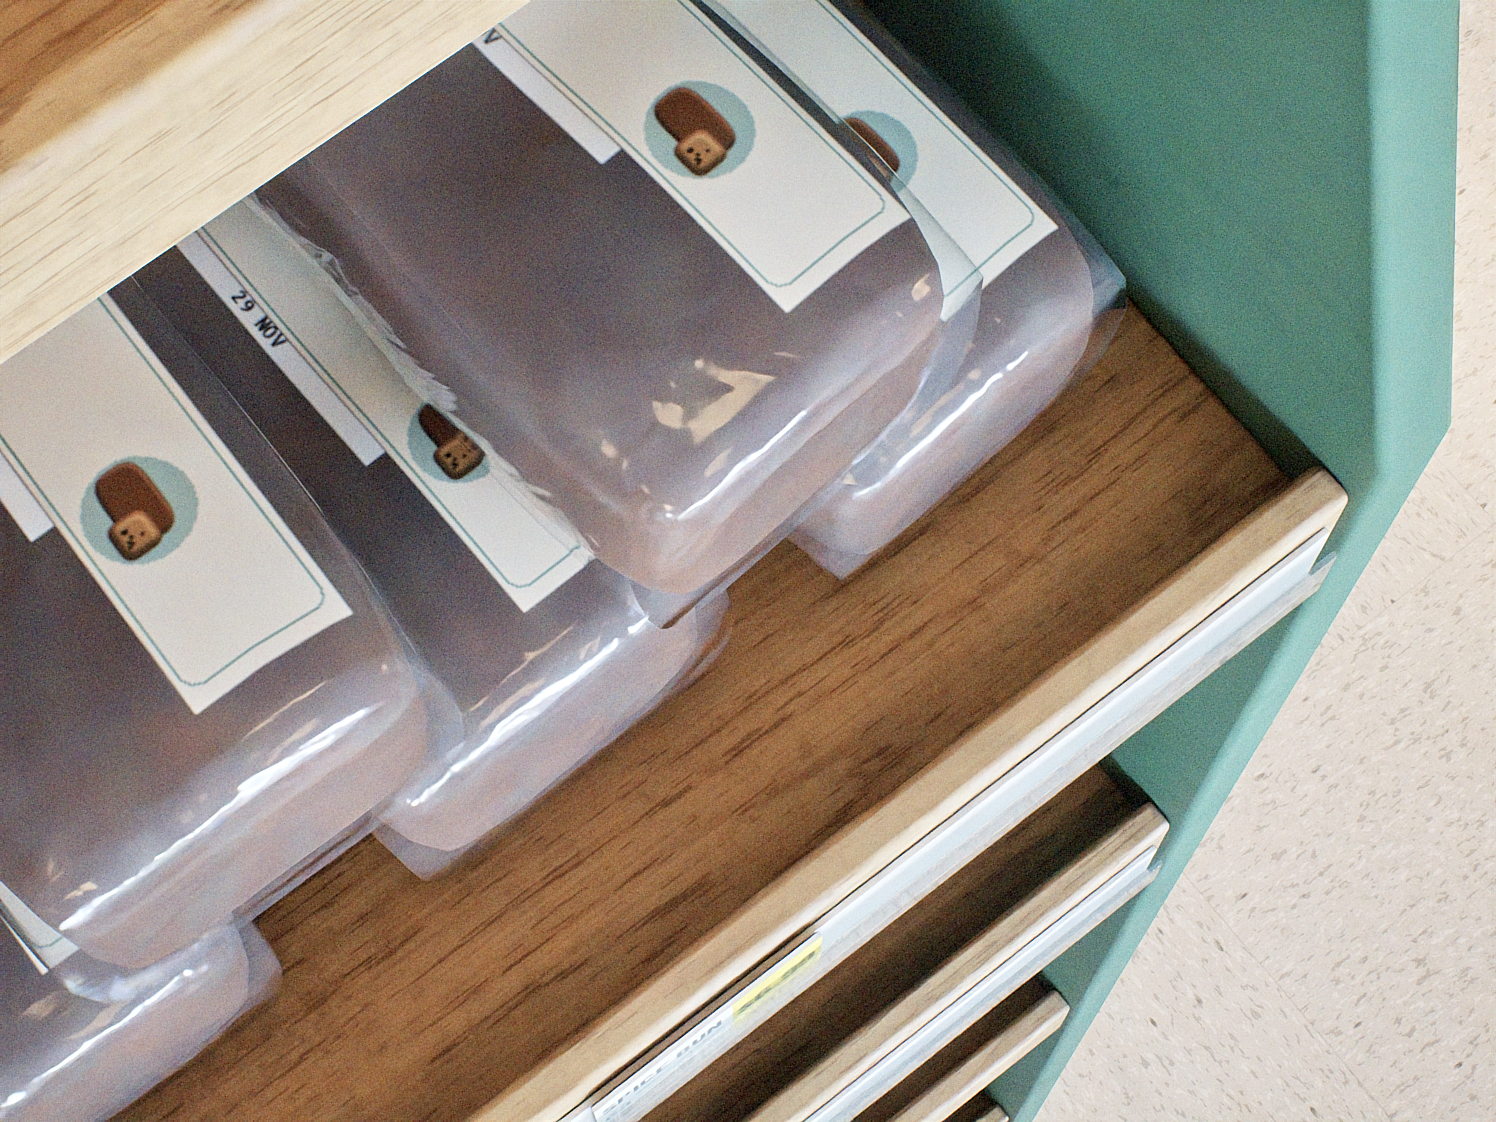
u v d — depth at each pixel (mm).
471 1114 645
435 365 605
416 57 428
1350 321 631
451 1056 670
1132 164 676
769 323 579
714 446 573
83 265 412
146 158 401
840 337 582
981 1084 1319
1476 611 1914
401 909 681
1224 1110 1815
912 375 622
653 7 600
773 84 598
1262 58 589
